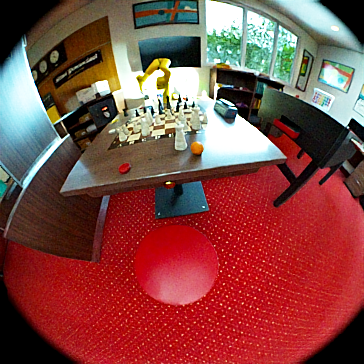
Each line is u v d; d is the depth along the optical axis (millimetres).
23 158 182
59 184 429
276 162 287
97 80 1073
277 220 793
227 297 462
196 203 961
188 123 429
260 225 790
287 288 392
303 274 415
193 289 261
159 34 792
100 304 350
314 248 522
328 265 347
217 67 1168
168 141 340
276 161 283
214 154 288
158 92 1579
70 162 541
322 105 1211
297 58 900
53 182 381
